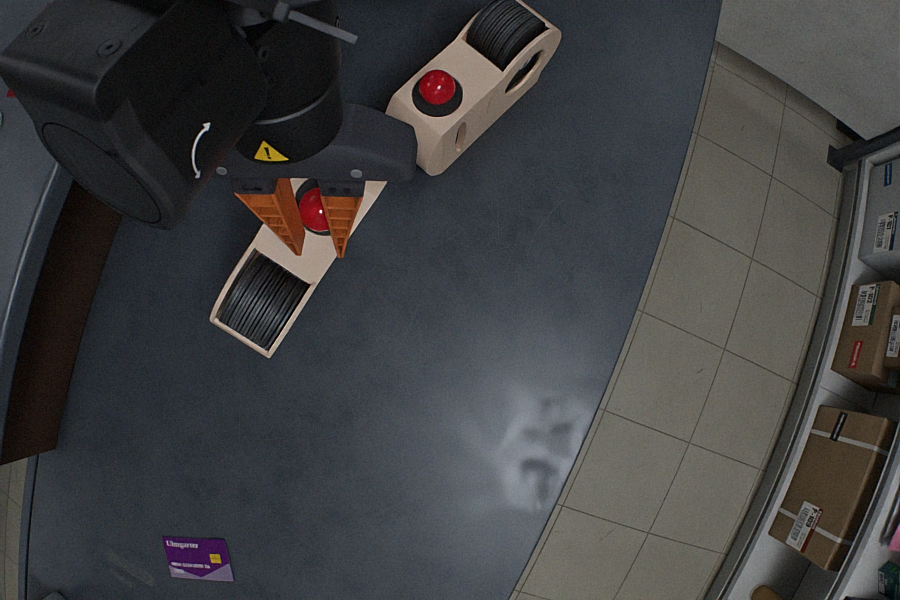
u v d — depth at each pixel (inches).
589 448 52.82
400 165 9.02
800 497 44.39
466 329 19.37
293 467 19.13
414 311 19.38
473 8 19.86
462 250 19.47
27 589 18.71
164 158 4.48
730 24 42.86
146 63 3.71
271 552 18.99
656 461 52.80
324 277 19.40
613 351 19.37
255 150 7.82
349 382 19.27
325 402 19.23
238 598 18.88
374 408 19.24
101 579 18.82
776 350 53.33
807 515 41.97
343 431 19.20
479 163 19.60
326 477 19.13
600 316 19.41
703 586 52.23
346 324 19.35
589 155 19.64
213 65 4.68
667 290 53.48
